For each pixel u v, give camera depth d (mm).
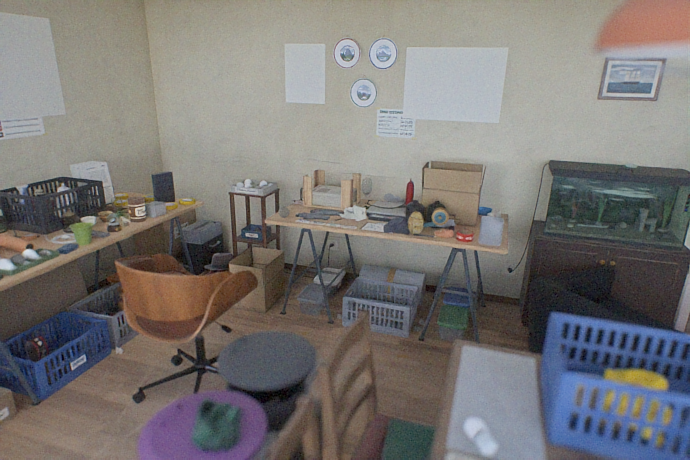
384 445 1646
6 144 2983
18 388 2591
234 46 3798
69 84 3355
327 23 3511
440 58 3337
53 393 2603
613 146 3172
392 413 2509
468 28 3225
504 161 3419
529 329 2691
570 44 3068
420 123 3523
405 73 3443
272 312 3522
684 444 1199
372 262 4010
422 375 2829
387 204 3497
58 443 2268
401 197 3749
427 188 3420
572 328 1541
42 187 3150
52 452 2215
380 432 1734
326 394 1405
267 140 3965
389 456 1536
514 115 3303
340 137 3754
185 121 4159
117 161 3860
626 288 3044
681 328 3388
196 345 2557
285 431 1143
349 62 3540
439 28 3282
